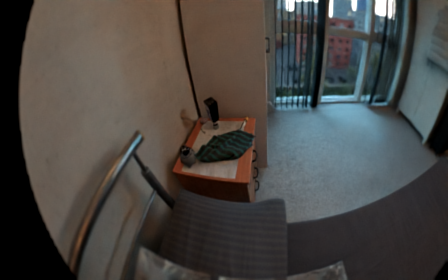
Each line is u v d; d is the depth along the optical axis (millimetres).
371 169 995
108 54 286
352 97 1965
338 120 1659
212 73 854
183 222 340
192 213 375
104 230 157
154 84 553
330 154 1256
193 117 943
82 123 184
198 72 855
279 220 382
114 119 321
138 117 446
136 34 412
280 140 1496
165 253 243
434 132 820
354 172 1028
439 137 658
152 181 367
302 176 1112
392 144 1142
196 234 307
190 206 400
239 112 972
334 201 866
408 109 1292
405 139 1124
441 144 601
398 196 346
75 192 104
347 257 256
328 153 1270
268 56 1620
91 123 220
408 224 217
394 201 339
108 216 199
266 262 263
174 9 658
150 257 150
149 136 505
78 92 173
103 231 151
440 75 637
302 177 1104
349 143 1322
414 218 216
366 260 214
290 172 1162
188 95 882
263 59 797
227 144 738
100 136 252
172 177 636
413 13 1013
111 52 298
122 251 185
